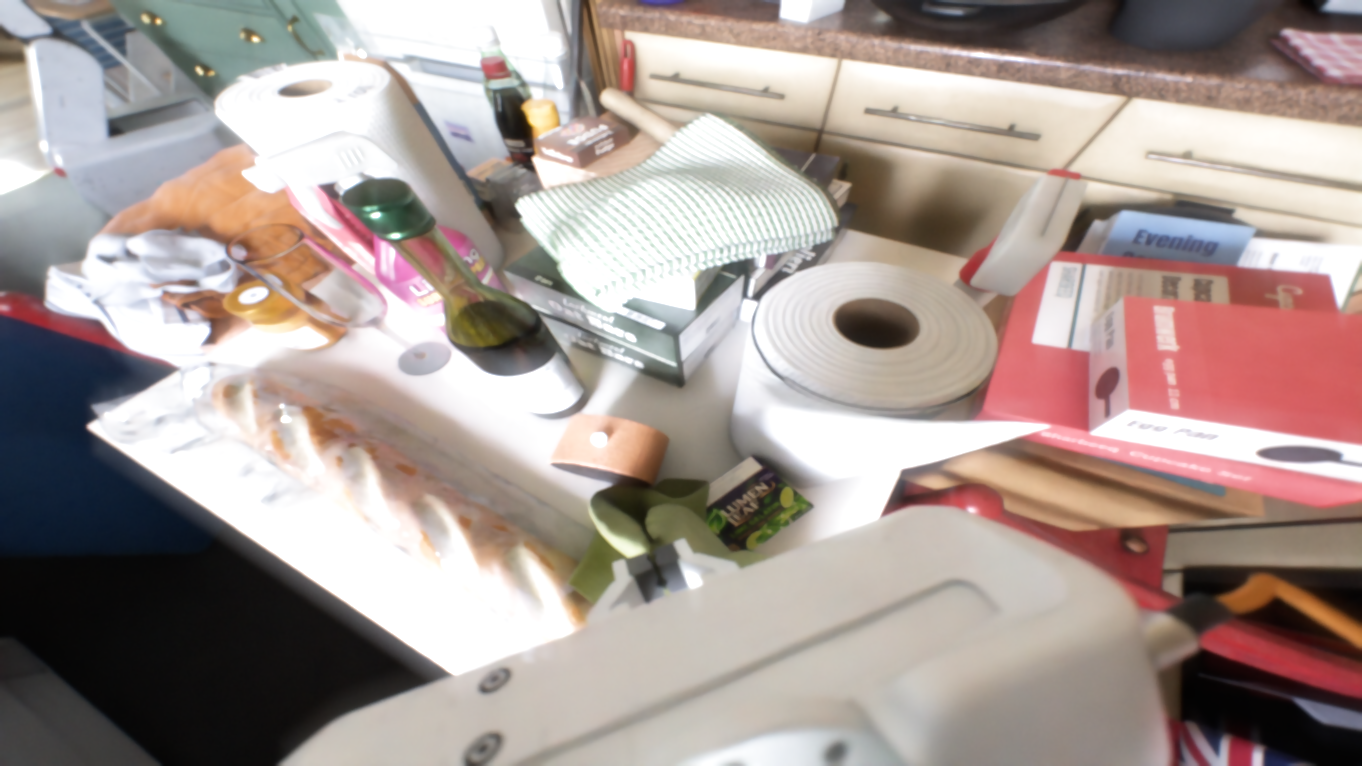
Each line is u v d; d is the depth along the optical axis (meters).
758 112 0.833
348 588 0.373
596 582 0.331
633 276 0.325
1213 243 0.597
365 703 0.887
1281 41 0.575
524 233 0.645
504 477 0.427
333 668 0.922
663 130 0.501
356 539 0.396
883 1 0.583
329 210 0.389
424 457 0.441
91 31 1.662
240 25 1.415
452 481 0.426
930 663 0.082
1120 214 0.624
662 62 0.820
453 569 0.336
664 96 0.882
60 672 0.931
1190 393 0.350
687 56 0.792
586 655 0.117
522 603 0.322
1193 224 0.602
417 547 0.345
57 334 0.768
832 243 0.546
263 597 1.005
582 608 0.321
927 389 0.211
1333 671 0.295
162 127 1.598
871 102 0.737
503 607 0.325
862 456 0.283
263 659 0.935
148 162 1.565
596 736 0.095
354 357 0.518
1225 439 0.345
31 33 1.339
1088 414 0.413
